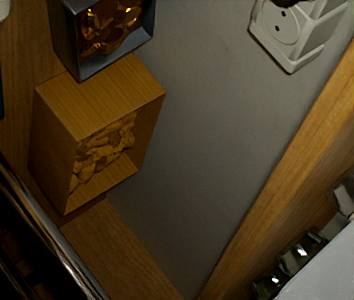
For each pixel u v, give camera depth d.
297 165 0.487
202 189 1.007
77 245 1.316
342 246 0.080
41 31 0.791
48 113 0.876
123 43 0.845
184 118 0.941
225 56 0.789
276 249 0.700
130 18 0.793
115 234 1.336
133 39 0.848
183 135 0.968
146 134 0.999
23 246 1.281
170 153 1.030
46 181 0.998
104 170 1.061
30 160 1.009
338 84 0.411
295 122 0.747
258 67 0.750
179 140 0.986
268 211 0.551
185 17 0.813
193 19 0.802
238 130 0.847
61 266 0.709
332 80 0.413
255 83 0.769
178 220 1.134
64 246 0.718
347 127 0.443
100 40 0.789
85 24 0.761
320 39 0.620
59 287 1.409
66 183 0.941
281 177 0.511
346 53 0.393
